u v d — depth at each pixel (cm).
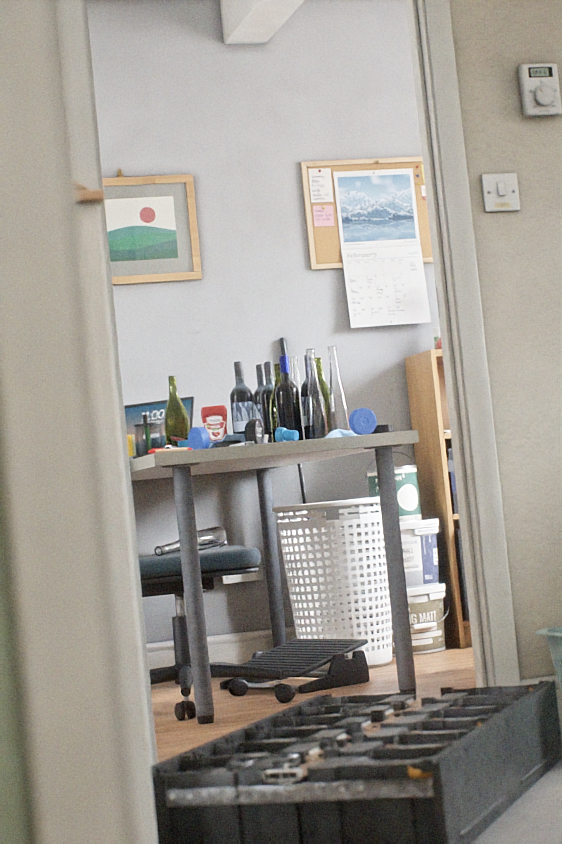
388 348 646.9
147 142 628.2
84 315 119.6
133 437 561.7
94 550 114.1
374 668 574.0
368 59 652.9
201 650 469.4
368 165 648.8
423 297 648.4
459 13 396.4
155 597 617.3
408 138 654.9
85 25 373.1
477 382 389.7
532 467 393.2
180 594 509.7
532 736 328.9
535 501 392.8
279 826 272.8
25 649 111.6
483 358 390.3
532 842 273.2
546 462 394.2
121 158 625.3
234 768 288.4
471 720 311.4
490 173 395.6
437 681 516.5
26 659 111.6
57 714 111.9
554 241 398.6
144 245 624.0
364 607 602.2
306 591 575.8
